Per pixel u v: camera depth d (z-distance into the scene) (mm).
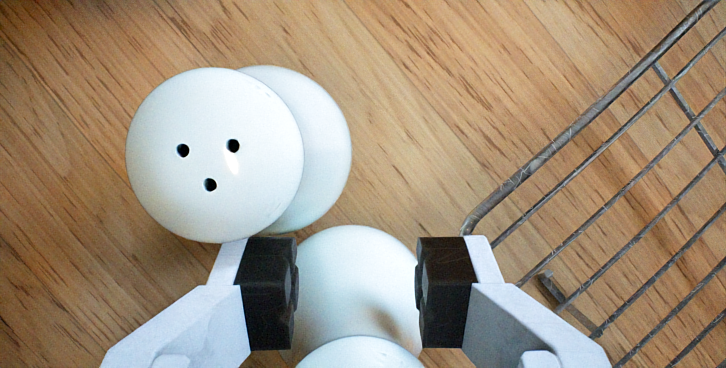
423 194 175
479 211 155
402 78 171
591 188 180
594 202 180
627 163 180
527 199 178
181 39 165
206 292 85
